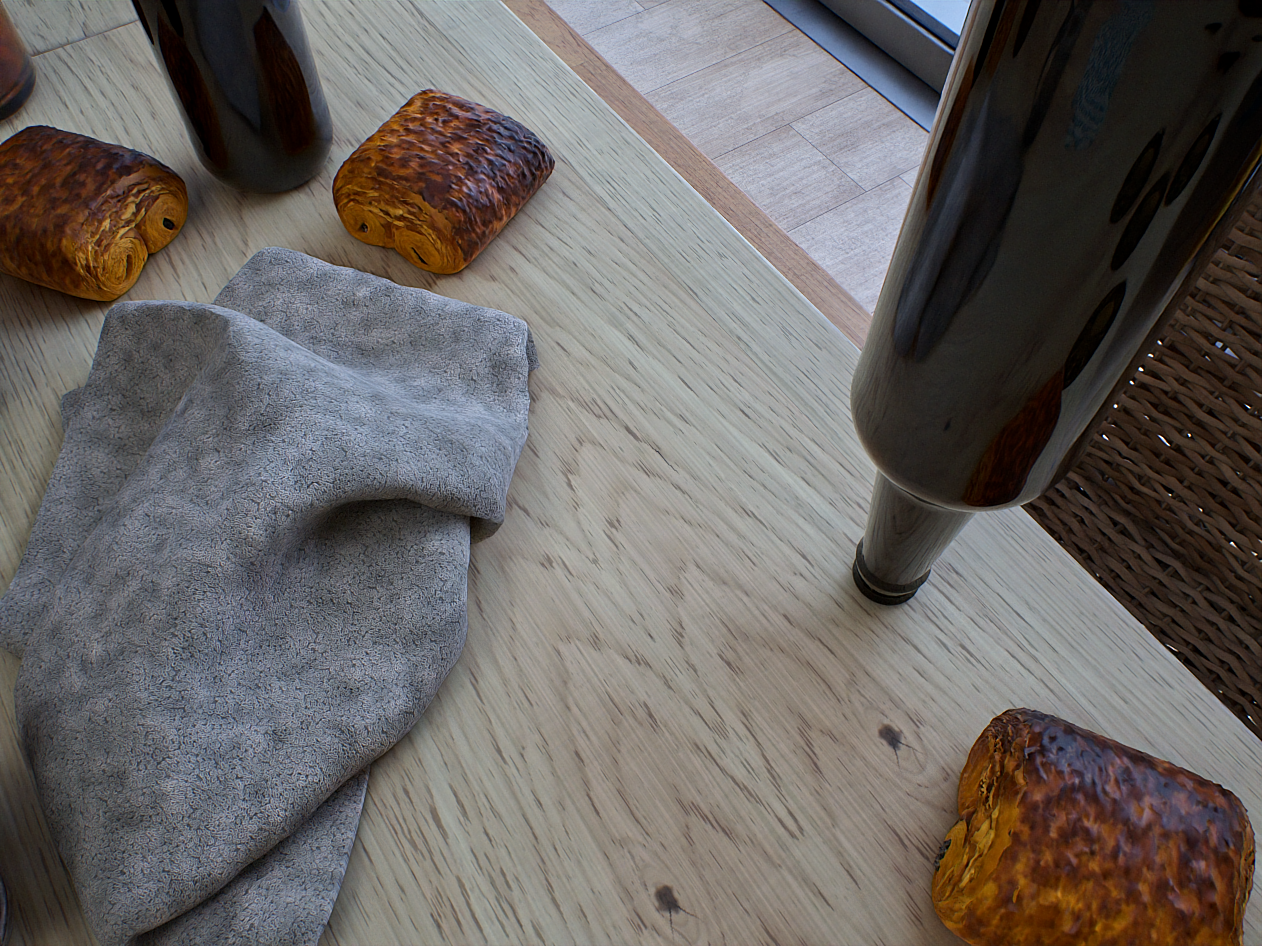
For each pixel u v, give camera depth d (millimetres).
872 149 1644
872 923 335
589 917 336
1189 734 370
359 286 459
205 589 335
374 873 343
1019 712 350
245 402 366
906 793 358
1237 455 706
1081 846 310
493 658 384
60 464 417
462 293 482
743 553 409
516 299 480
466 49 581
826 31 1803
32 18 594
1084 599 399
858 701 376
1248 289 615
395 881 341
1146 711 374
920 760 364
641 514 418
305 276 463
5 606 381
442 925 334
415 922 335
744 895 340
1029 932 304
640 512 418
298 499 342
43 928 333
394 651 358
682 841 349
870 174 1612
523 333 440
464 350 437
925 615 395
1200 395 662
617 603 396
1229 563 698
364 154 477
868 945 332
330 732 343
